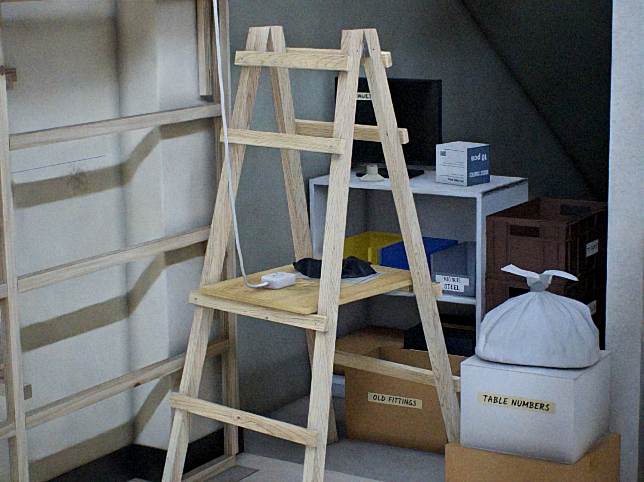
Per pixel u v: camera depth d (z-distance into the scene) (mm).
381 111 3998
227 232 4173
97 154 4171
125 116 4224
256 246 4888
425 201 5259
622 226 3827
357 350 5150
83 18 4069
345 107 3876
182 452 4206
